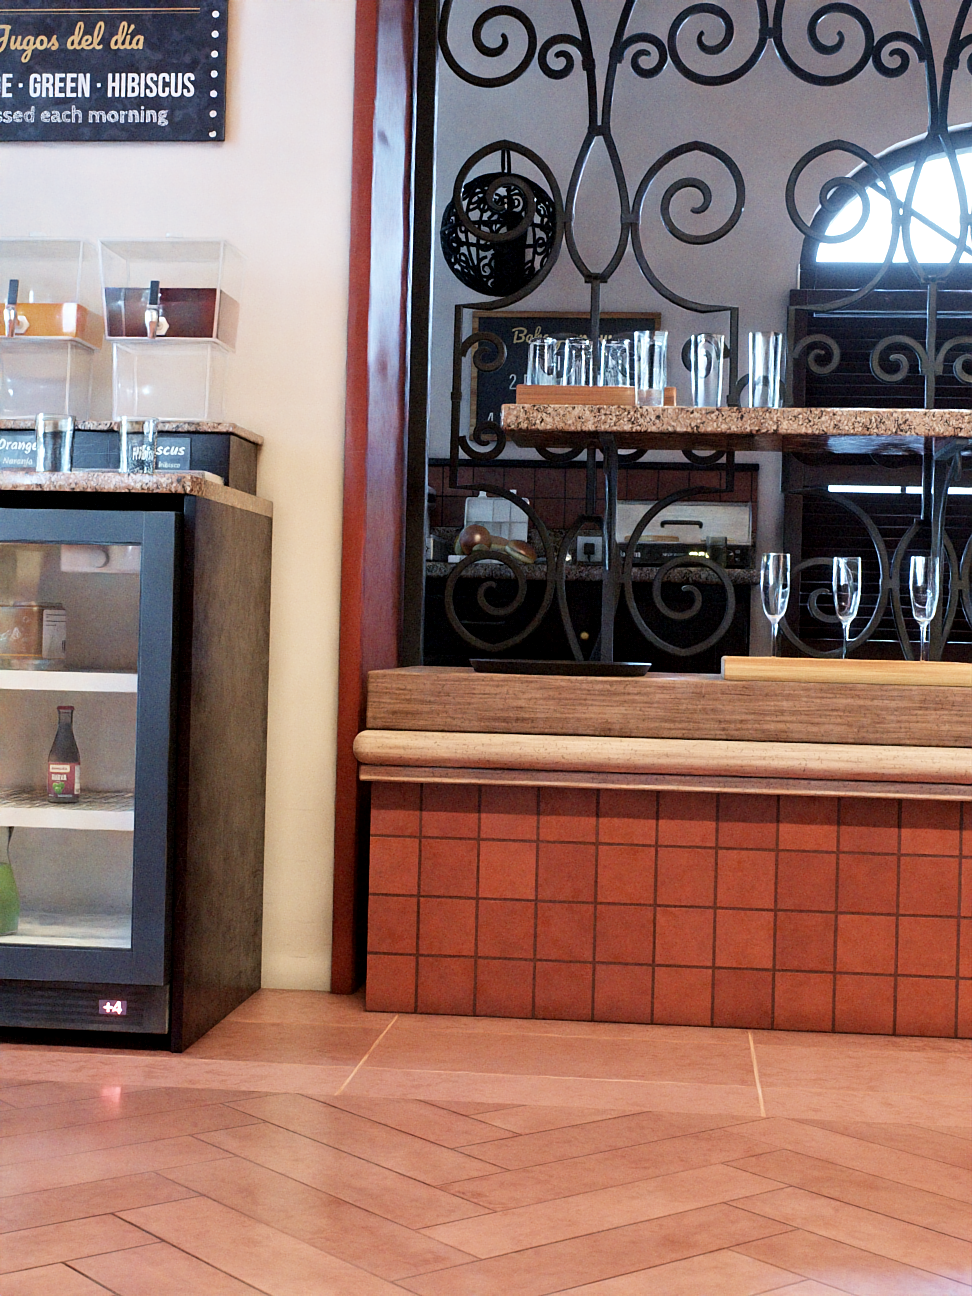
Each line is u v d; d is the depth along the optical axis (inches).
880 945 132.64
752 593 257.62
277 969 144.09
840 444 149.57
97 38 144.85
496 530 249.80
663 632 237.21
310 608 143.81
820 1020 133.05
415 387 160.08
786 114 257.10
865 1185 95.91
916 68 255.38
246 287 144.28
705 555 240.38
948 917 132.17
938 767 129.91
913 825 132.41
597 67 259.63
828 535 255.84
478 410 260.71
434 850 135.75
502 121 260.93
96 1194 91.10
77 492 121.59
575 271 259.96
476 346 260.41
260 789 142.17
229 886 133.16
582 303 259.87
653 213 258.90
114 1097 109.80
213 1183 93.38
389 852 136.07
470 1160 98.61
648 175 158.60
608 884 134.52
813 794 131.76
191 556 121.41
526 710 134.29
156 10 144.39
